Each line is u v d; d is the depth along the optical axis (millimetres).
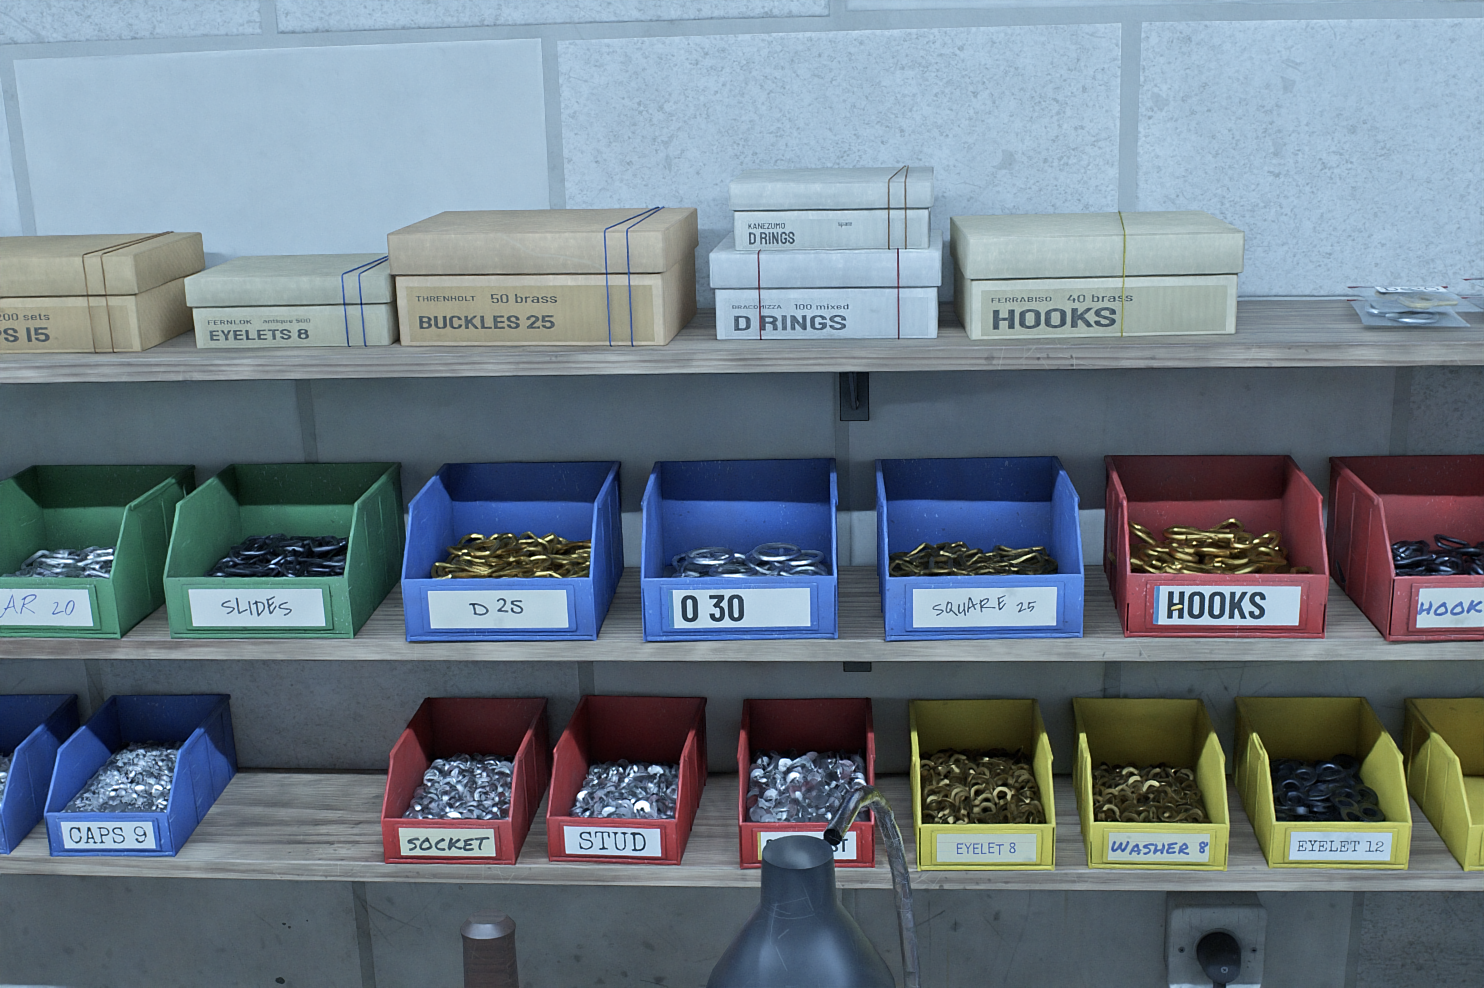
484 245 1216
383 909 1557
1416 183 1304
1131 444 1380
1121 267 1190
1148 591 1233
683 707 1459
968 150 1324
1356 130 1296
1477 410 1351
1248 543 1282
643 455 1414
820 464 1392
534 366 1217
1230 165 1311
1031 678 1444
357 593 1301
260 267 1291
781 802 1350
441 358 1221
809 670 1456
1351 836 1276
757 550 1341
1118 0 1283
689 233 1289
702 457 1411
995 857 1298
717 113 1330
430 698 1470
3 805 1361
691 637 1265
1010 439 1387
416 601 1272
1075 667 1438
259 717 1510
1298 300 1329
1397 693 1425
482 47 1329
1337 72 1285
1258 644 1236
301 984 1588
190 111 1359
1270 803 1289
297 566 1333
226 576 1331
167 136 1366
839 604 1333
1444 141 1293
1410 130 1293
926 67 1308
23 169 1385
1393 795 1311
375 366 1226
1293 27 1279
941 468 1383
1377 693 1426
